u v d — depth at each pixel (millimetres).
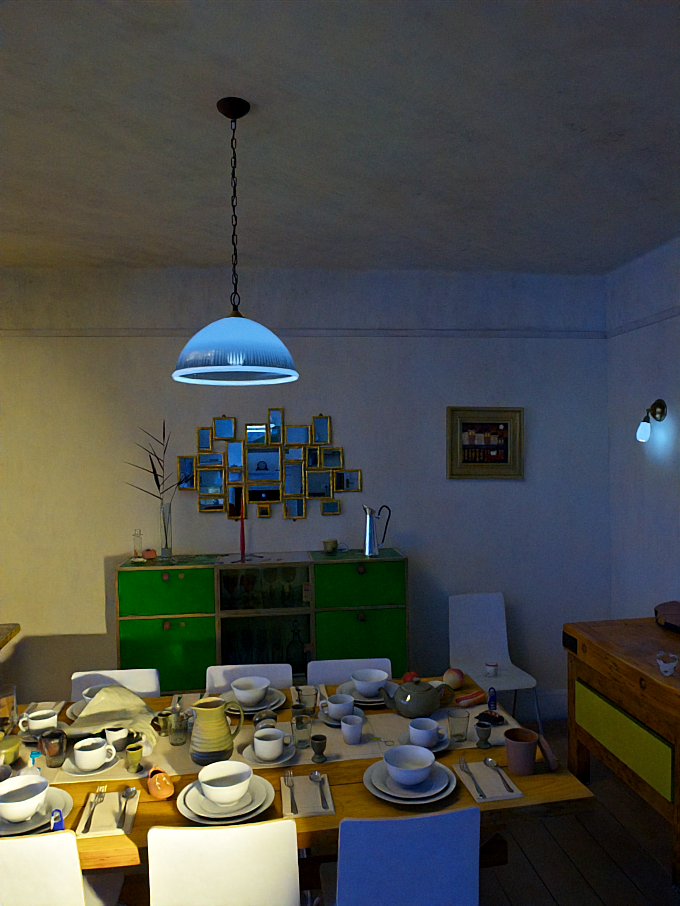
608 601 3894
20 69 1678
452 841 1459
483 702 2273
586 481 3879
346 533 3700
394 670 3339
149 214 2780
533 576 3835
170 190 2529
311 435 3678
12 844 1349
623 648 2757
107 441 3541
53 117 1937
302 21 1526
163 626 3198
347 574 3312
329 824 1533
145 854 1447
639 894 2256
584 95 1869
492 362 3811
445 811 1447
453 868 1473
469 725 2082
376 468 3723
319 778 1744
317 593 3293
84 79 1741
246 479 3612
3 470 3472
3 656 3465
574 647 3018
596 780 3090
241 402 3631
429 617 3756
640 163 2331
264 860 1427
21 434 3485
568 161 2318
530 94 1865
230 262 3527
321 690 2403
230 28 1545
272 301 3656
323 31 1566
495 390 3812
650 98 1880
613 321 3816
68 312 3519
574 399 3873
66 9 1450
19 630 3416
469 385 3793
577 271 3806
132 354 3560
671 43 1609
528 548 3832
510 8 1483
